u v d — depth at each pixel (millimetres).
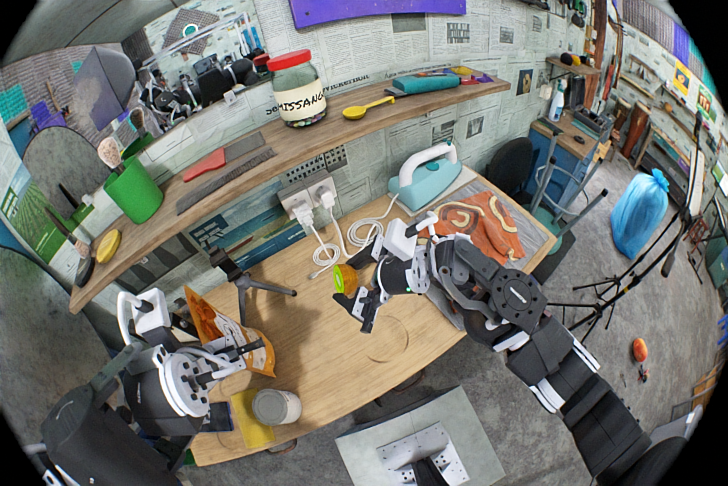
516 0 412
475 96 422
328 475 810
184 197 315
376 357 470
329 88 443
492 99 699
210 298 613
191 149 378
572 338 177
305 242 684
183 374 130
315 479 798
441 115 644
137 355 117
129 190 262
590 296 1077
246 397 436
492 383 975
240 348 249
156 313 165
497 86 430
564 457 554
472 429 549
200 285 598
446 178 684
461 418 582
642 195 840
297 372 469
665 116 853
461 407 605
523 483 556
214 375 146
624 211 1071
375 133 581
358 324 521
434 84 397
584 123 927
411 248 273
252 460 866
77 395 57
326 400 426
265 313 566
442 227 597
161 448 100
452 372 1062
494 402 910
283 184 545
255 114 403
